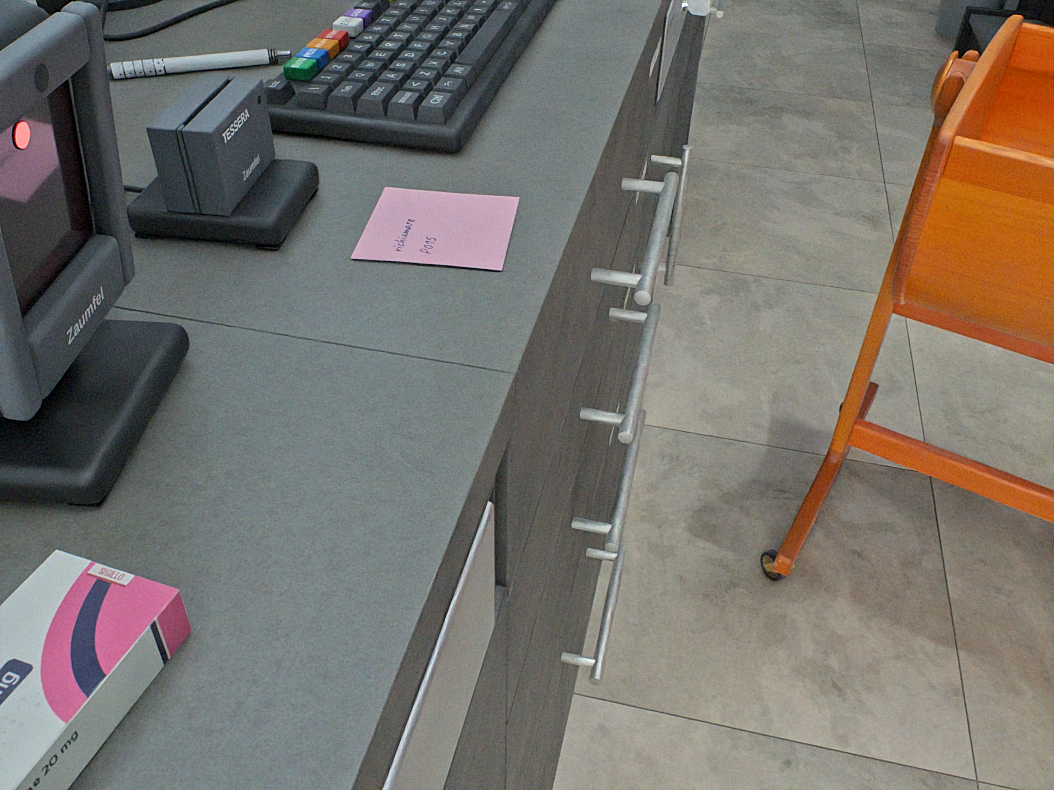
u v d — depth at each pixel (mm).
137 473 334
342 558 307
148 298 421
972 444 1741
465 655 380
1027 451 1730
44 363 297
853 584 1471
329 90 556
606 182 621
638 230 998
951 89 1095
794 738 1260
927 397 1846
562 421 597
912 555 1522
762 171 2612
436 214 486
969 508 1610
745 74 3196
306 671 273
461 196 504
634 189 728
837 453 1518
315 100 548
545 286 439
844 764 1233
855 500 1616
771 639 1384
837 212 2438
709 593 1447
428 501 328
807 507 1452
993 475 1397
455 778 417
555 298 465
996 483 1398
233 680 270
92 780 246
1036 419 1804
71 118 308
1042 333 1063
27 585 270
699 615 1414
